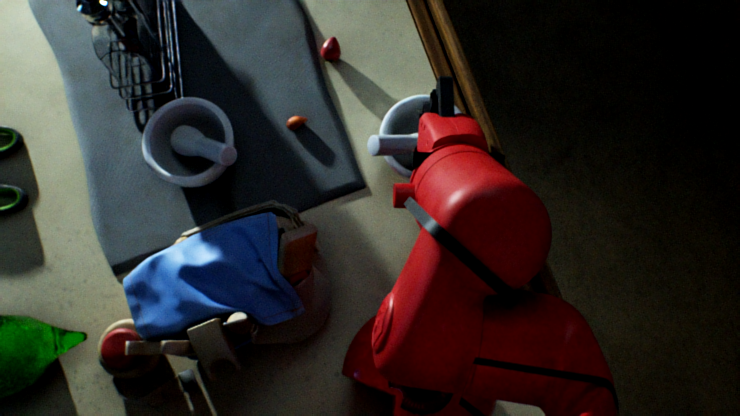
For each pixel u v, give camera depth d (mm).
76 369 763
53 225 807
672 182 1581
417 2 872
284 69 850
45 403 755
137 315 661
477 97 798
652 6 1699
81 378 761
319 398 749
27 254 799
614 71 1656
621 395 1462
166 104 783
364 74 847
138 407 751
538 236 428
